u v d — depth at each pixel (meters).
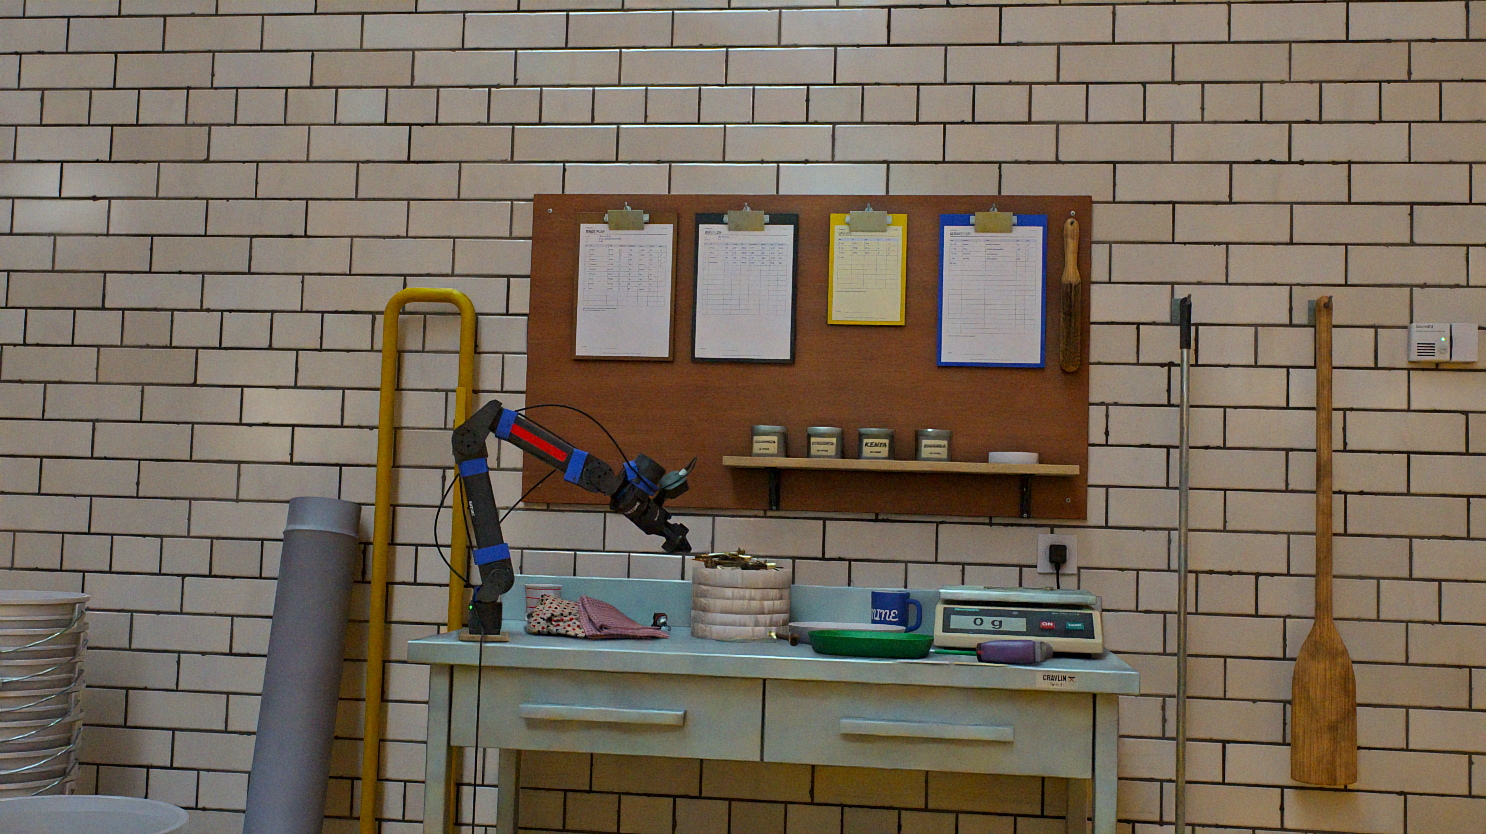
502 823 3.176
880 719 2.615
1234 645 3.123
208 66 3.503
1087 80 3.243
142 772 3.402
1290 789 3.089
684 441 3.280
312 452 3.404
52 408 3.492
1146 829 3.119
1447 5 3.160
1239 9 3.213
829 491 3.232
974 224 3.222
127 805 2.802
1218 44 3.214
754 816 3.222
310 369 3.419
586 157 3.372
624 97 3.371
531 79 3.401
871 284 3.241
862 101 3.302
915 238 3.247
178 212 3.486
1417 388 3.113
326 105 3.459
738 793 3.230
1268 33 3.202
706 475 3.268
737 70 3.343
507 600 3.269
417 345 3.391
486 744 2.707
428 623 3.342
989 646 2.601
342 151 3.446
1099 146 3.230
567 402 3.319
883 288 3.237
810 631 2.742
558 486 3.308
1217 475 3.151
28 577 3.470
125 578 3.440
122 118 3.521
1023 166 3.248
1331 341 3.058
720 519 3.277
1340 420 3.128
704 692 2.664
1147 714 3.135
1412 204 3.140
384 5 3.458
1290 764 3.092
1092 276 3.213
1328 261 3.153
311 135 3.459
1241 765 3.104
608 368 3.312
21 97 3.557
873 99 3.299
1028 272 3.200
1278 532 3.128
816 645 2.685
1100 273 3.211
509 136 3.399
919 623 3.037
